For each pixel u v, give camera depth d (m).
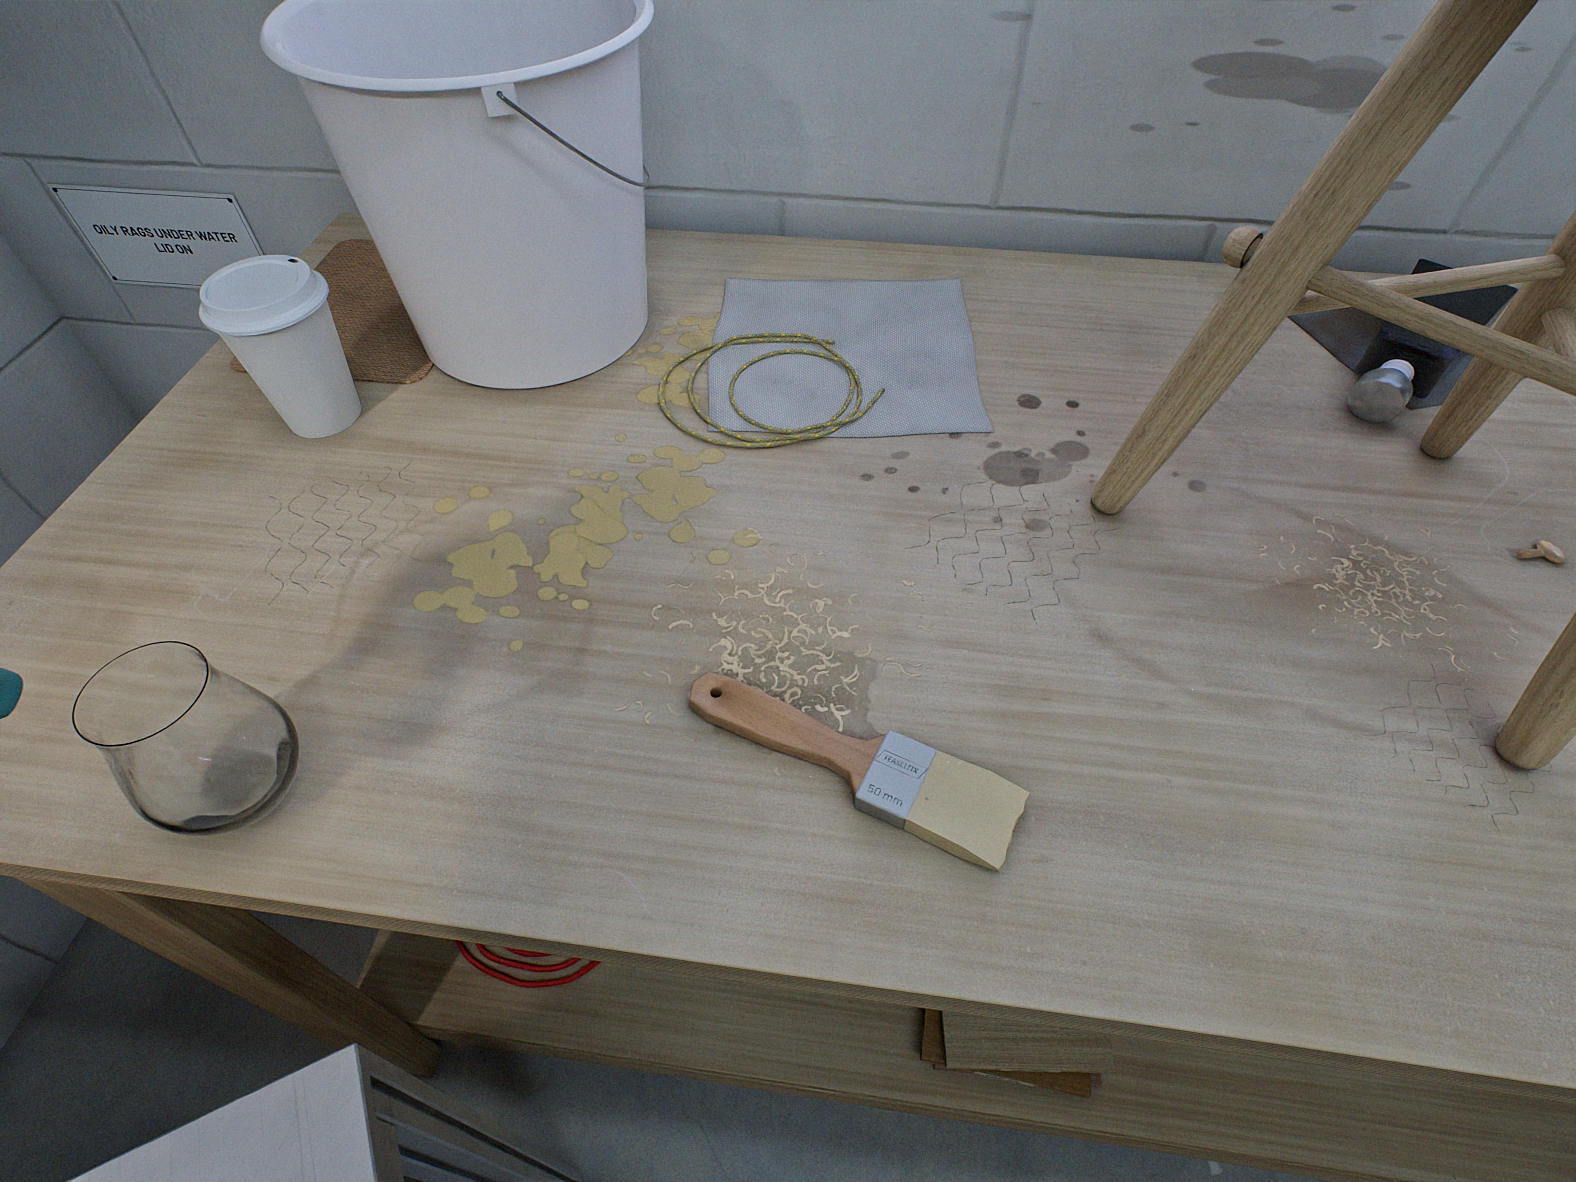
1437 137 0.786
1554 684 0.470
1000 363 0.774
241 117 0.925
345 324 0.824
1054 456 0.694
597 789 0.510
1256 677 0.555
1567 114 0.759
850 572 0.617
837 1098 1.073
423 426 0.728
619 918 0.461
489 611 0.598
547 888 0.472
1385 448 0.696
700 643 0.578
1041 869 0.476
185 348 1.194
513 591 0.609
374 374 0.772
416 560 0.629
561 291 0.689
